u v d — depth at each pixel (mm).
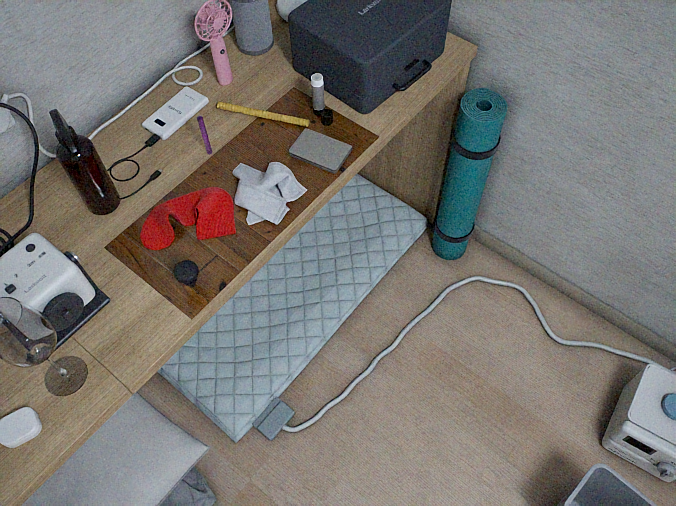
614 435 1528
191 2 1352
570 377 1723
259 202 1175
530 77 1401
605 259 1650
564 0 1219
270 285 1863
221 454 1637
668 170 1330
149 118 1303
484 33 1401
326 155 1239
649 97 1242
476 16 1383
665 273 1542
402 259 1940
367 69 1207
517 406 1684
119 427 1452
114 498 1377
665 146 1295
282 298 1838
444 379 1730
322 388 1725
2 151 1180
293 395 1717
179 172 1244
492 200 1791
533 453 1617
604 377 1721
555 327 1804
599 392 1699
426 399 1701
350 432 1659
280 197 1181
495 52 1417
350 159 1247
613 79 1267
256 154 1261
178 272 1054
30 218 1182
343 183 1239
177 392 1730
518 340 1786
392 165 1923
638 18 1147
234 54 1425
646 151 1334
